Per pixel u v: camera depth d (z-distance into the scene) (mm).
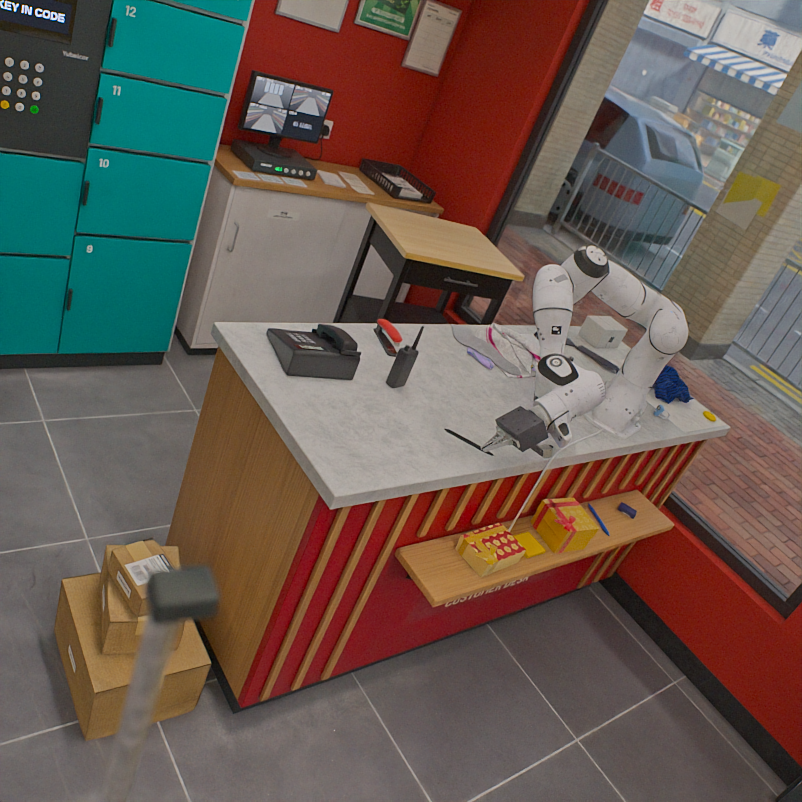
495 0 3417
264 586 1793
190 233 2920
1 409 2677
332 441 1661
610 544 2212
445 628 2367
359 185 3492
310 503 1609
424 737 2175
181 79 2531
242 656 1908
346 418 1759
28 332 2787
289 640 1825
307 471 1584
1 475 2419
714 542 2763
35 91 2299
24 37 2190
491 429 1966
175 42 2444
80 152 2494
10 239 2537
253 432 1799
